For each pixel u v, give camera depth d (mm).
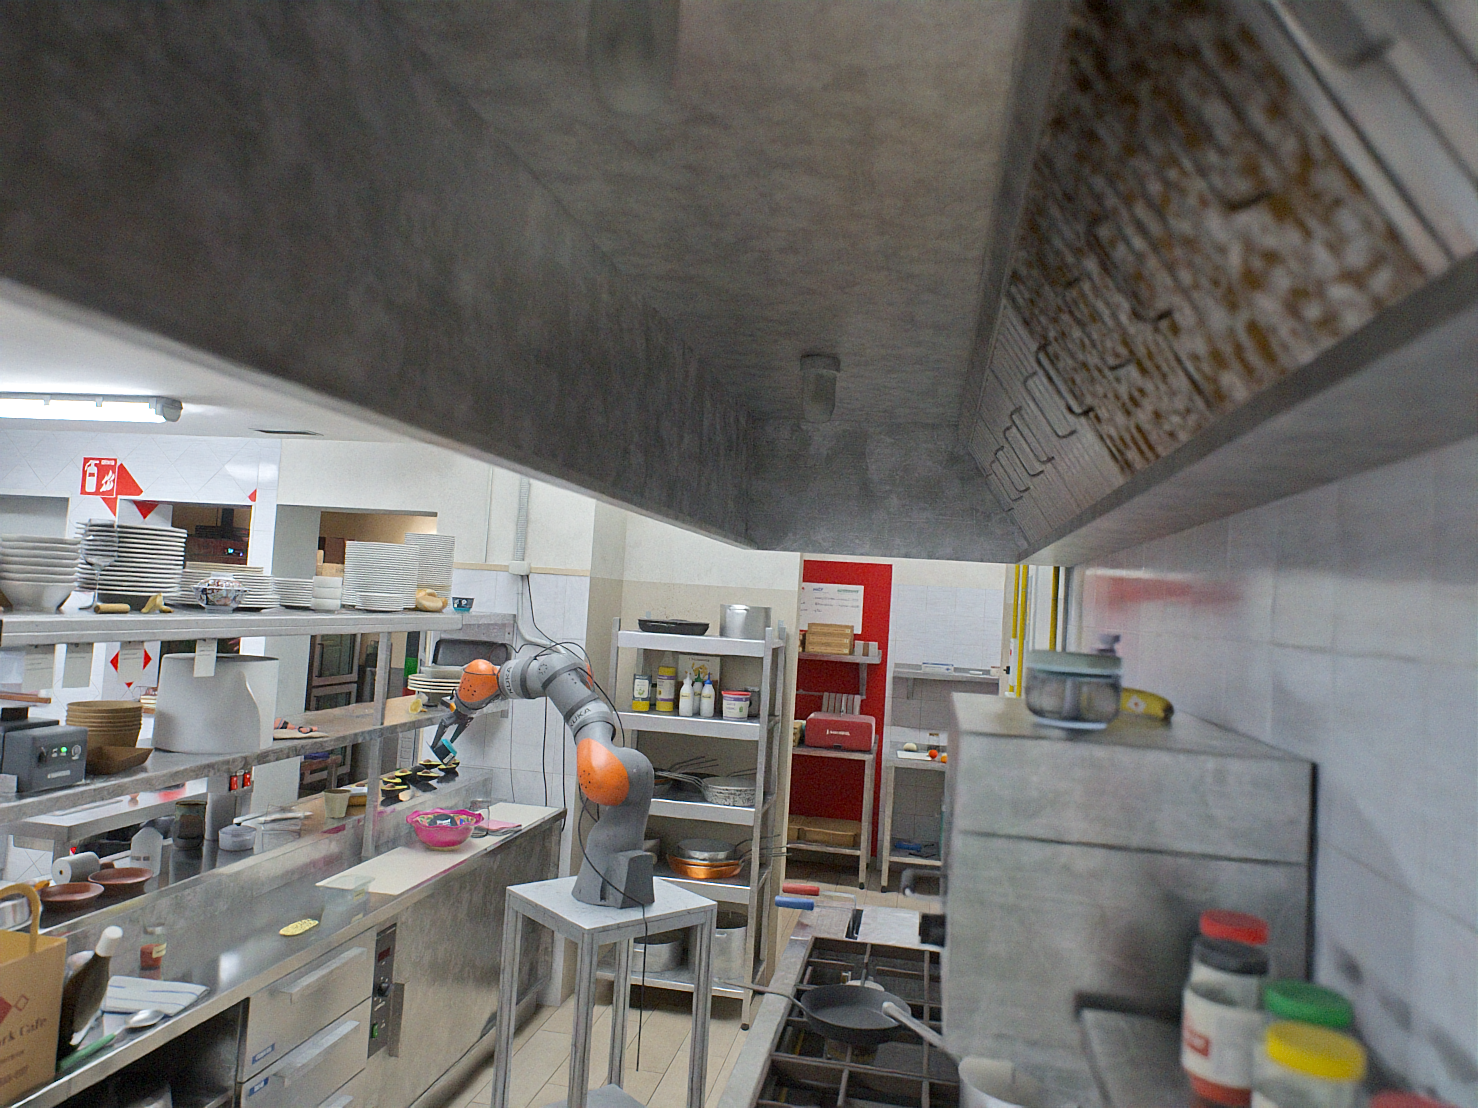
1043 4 904
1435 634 860
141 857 2666
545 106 1282
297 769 5146
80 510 5071
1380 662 962
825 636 7003
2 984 1746
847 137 1314
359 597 3579
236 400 3855
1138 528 1760
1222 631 1485
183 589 2941
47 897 2427
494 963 3877
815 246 1721
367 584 3796
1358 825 991
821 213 1575
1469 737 798
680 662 4830
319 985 2586
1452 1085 796
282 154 933
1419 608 891
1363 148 618
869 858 7135
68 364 3349
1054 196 1170
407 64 1136
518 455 1405
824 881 6772
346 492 4806
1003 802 1146
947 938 1191
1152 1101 885
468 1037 3627
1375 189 628
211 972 2395
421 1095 3297
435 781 4210
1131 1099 887
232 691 2790
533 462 1458
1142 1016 1106
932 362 2470
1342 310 746
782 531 3332
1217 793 1105
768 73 1168
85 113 720
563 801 4520
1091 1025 1044
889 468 3280
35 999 1813
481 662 3519
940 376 2611
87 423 4776
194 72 820
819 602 7361
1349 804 1014
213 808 3092
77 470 5088
